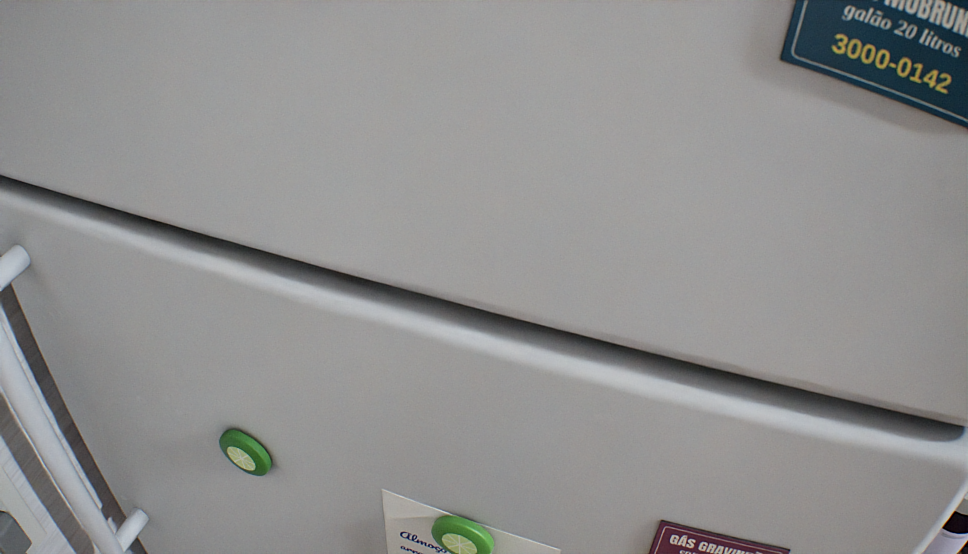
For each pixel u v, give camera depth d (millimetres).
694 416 314
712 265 269
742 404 304
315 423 420
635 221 270
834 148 226
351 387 387
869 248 240
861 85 209
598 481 360
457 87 265
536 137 266
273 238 344
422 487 418
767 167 239
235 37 287
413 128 282
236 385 429
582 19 234
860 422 290
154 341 439
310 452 441
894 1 190
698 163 248
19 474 566
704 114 238
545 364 329
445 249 310
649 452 336
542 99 256
